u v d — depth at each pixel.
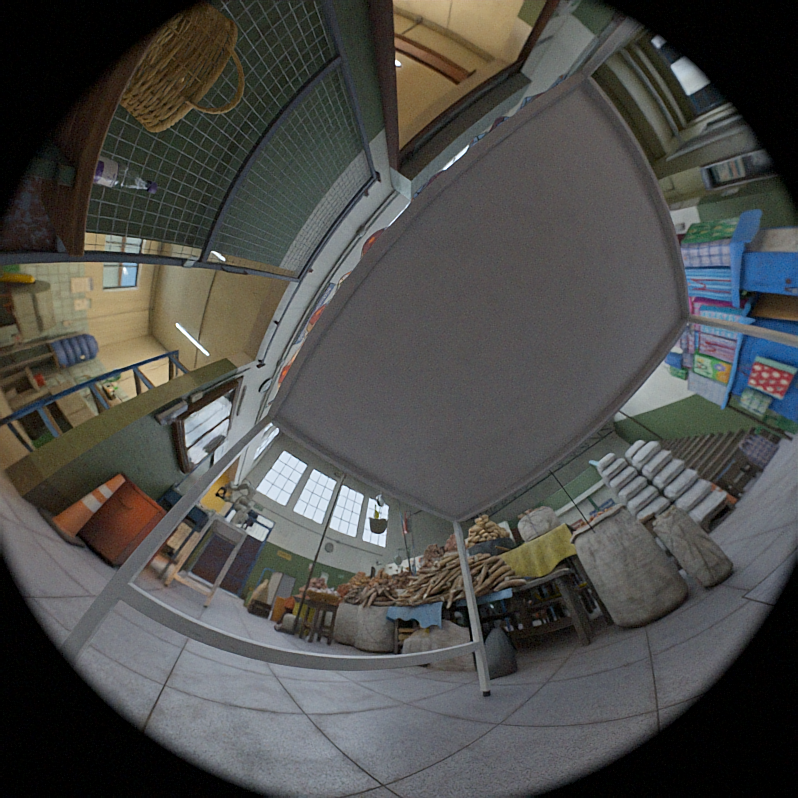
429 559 1.911
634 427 5.188
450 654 0.306
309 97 0.301
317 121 0.454
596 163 0.241
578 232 0.362
